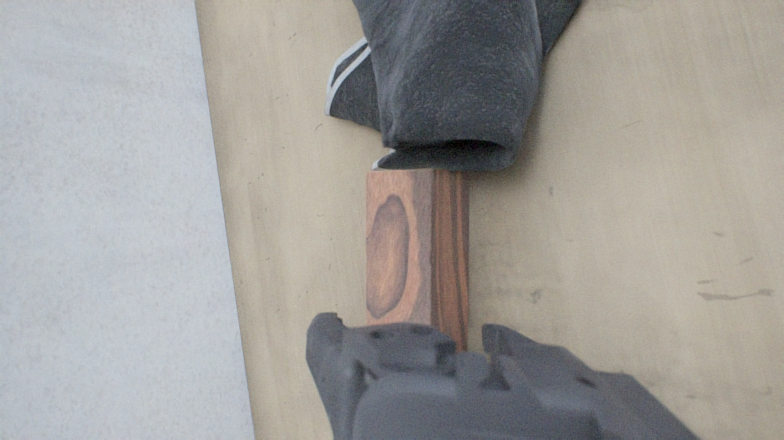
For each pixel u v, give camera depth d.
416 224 0.184
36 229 0.288
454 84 0.152
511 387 0.071
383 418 0.073
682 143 0.142
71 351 0.289
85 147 0.318
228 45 0.356
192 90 0.388
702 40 0.137
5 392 0.262
